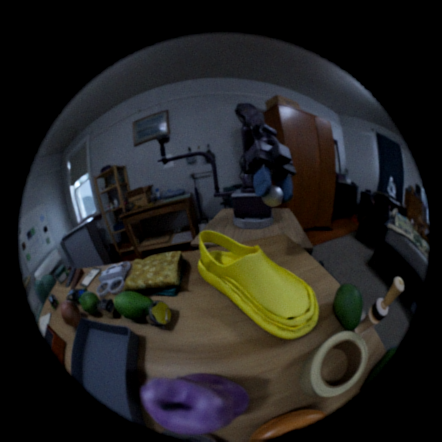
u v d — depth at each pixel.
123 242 1.858
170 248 1.910
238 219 0.677
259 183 0.213
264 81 0.979
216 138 1.566
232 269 0.188
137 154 1.433
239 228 0.682
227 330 0.172
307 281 0.229
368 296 0.584
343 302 0.122
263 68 0.590
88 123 0.647
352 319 0.095
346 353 0.068
